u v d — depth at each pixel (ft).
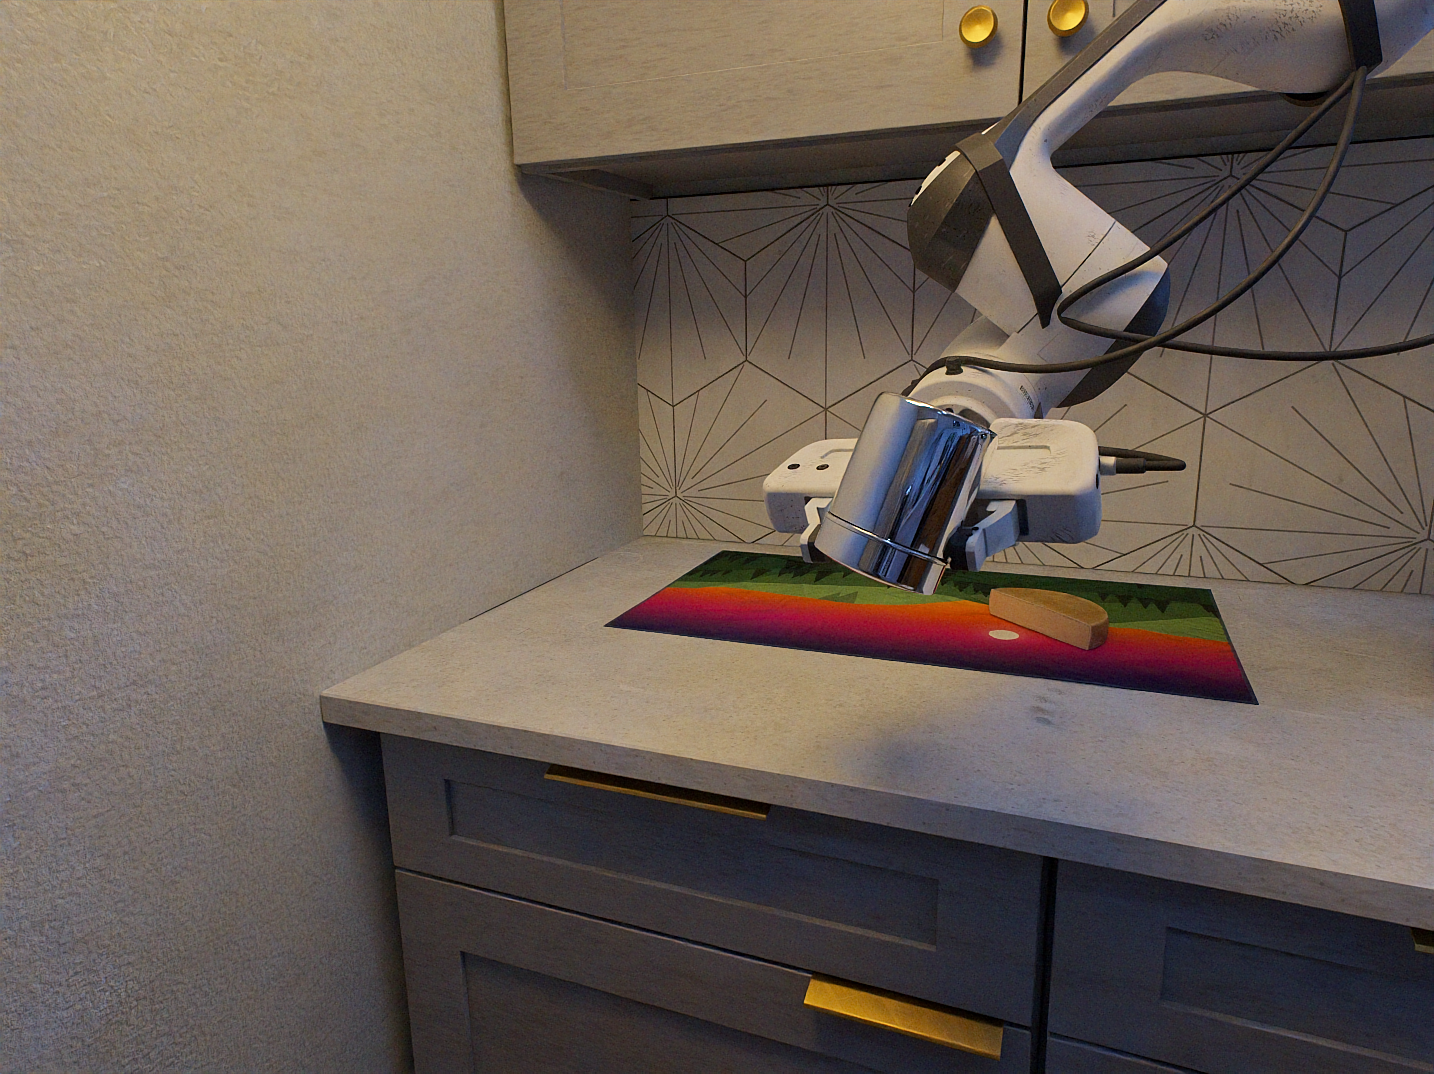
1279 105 3.022
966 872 2.245
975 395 1.943
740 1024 2.604
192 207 2.338
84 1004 2.225
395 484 3.078
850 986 2.430
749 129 3.123
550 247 3.841
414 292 3.102
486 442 3.523
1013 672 2.868
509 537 3.705
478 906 2.891
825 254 4.157
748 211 4.247
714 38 3.124
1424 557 3.556
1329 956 1.974
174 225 2.296
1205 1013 2.107
